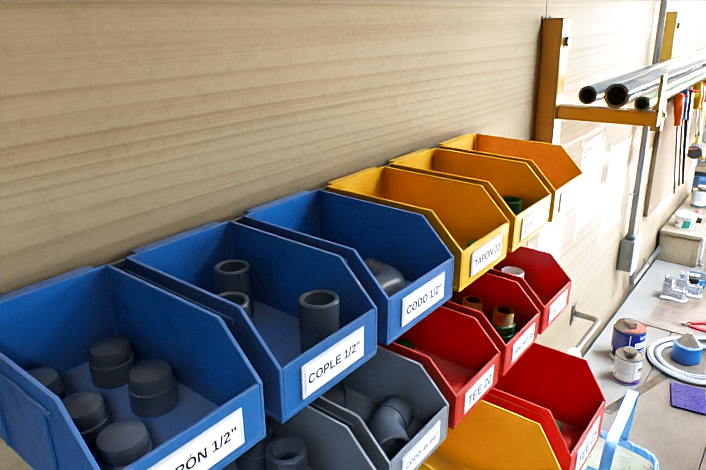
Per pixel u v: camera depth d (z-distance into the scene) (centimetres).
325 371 40.6
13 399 33.0
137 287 41.6
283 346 46.3
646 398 152.3
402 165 70.3
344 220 60.0
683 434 139.1
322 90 61.8
